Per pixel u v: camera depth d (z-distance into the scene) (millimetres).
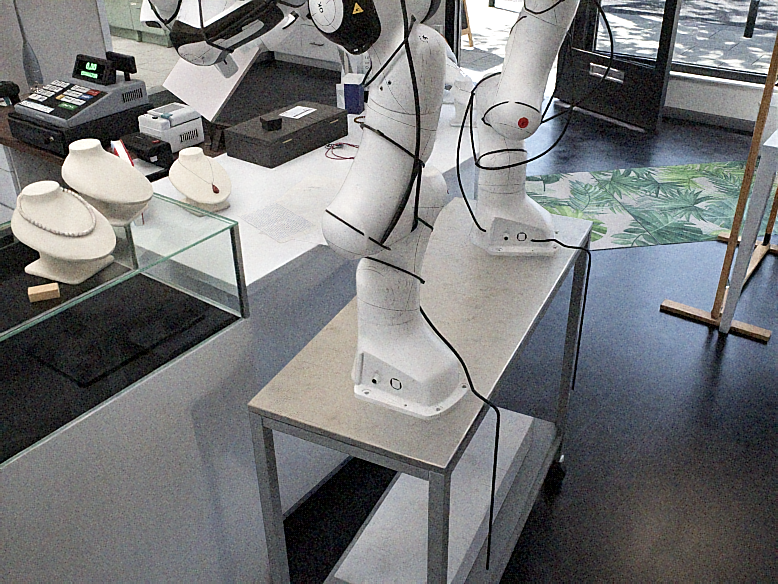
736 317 3203
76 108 2912
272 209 2038
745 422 2641
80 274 1328
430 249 1861
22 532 1320
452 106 2774
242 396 1687
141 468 1504
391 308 1305
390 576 1733
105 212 1526
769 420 2648
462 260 1811
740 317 3203
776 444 2545
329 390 1398
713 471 2444
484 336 1539
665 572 2117
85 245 1295
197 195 1973
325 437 1319
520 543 2211
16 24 5096
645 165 4650
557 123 5336
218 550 1782
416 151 1084
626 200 4214
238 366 1647
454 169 2286
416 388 1330
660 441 2567
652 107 5096
